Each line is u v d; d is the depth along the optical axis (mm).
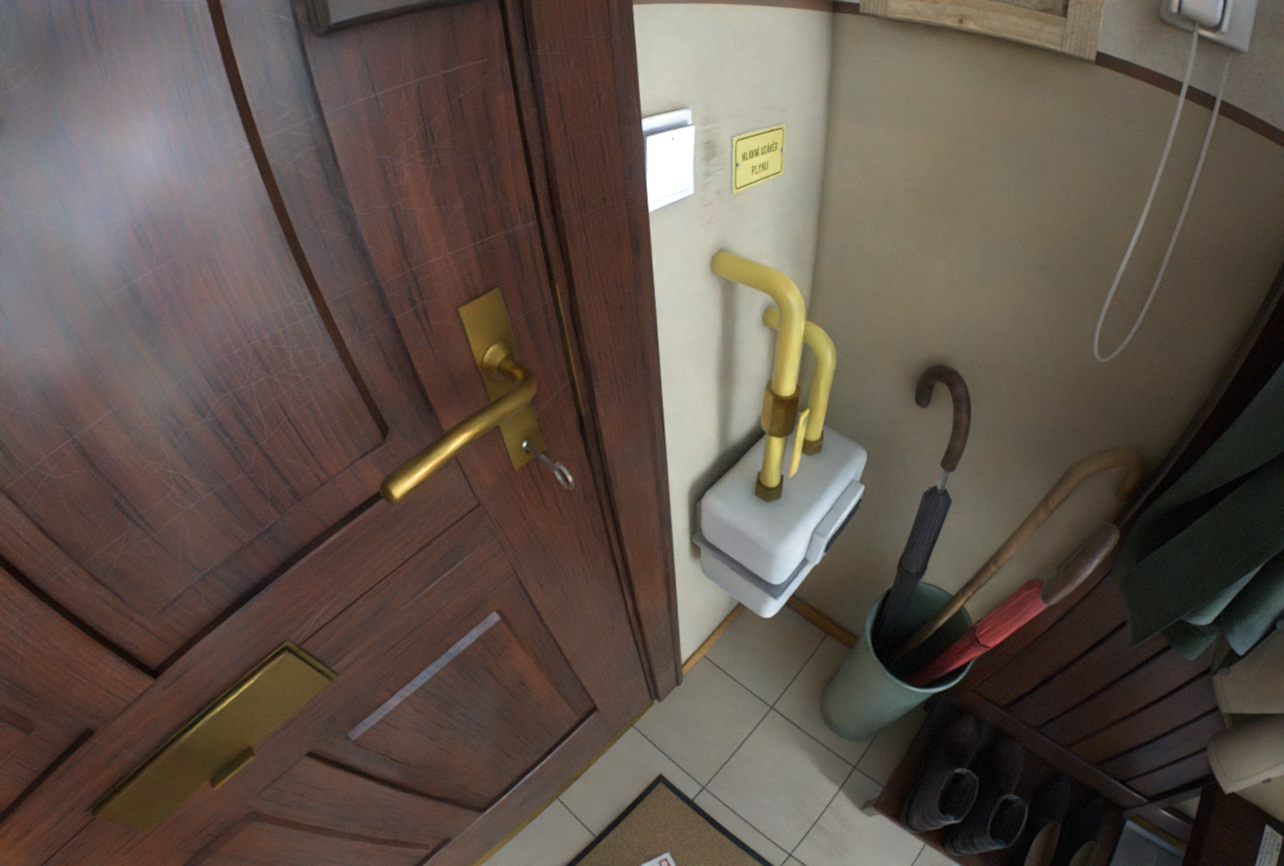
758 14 383
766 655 1209
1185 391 392
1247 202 251
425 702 491
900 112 486
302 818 409
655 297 477
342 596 347
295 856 408
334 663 365
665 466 594
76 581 177
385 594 383
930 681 791
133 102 123
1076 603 611
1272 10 132
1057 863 624
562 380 436
